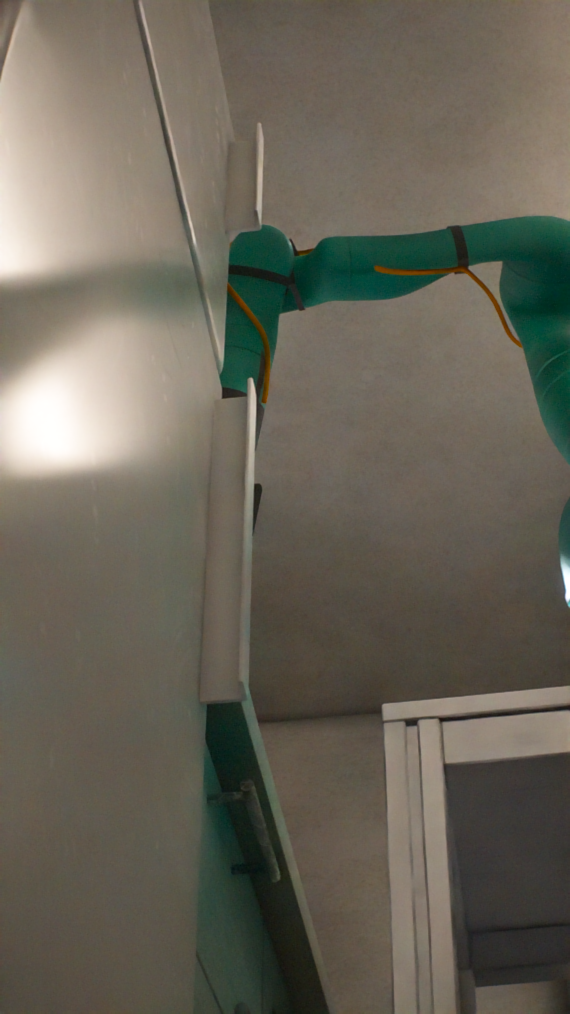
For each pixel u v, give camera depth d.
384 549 3.621
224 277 1.368
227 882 1.385
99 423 0.816
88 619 0.754
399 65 2.634
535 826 1.145
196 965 1.198
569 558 1.324
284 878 1.540
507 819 1.137
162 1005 0.838
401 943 0.927
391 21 2.566
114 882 0.755
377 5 2.543
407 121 2.723
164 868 0.880
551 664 3.968
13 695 0.615
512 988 3.553
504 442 3.348
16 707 0.617
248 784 1.302
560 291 1.619
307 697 4.079
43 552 0.681
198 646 1.065
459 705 1.037
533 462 3.395
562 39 2.587
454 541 3.599
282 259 1.569
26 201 0.698
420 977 0.917
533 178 2.815
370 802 3.952
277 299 1.565
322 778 4.021
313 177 2.819
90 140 0.848
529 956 1.253
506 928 1.275
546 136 2.743
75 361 0.772
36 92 0.731
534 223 1.620
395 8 2.547
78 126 0.819
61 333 0.747
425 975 0.917
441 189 2.838
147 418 0.951
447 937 0.924
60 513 0.717
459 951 1.224
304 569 3.677
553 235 1.605
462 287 3.018
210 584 1.118
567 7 2.538
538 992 3.536
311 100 2.691
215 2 2.539
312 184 2.831
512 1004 3.526
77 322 0.783
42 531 0.682
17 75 0.697
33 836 0.623
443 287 3.018
